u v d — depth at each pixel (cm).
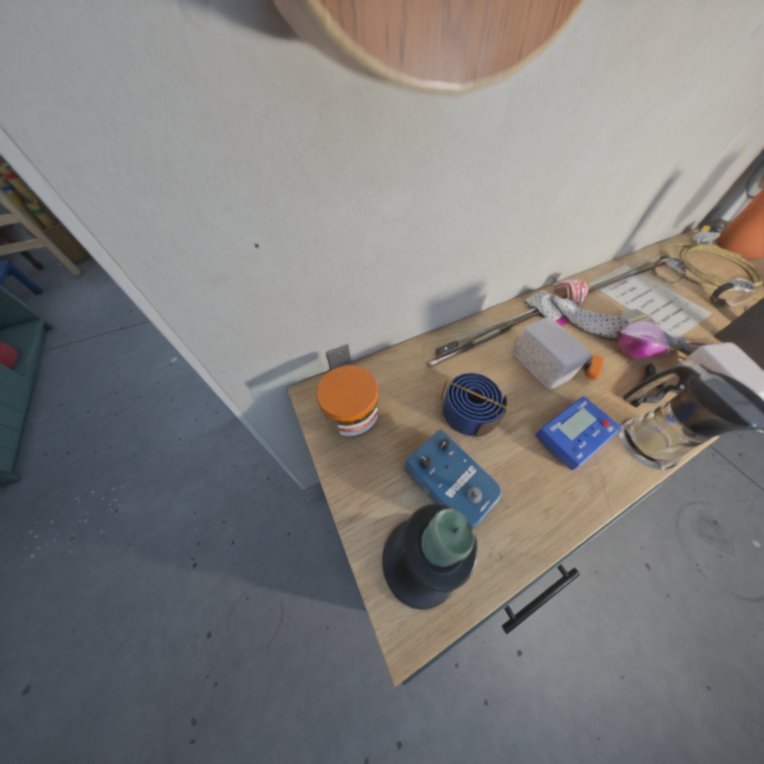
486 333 60.3
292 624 97.6
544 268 64.5
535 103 36.0
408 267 45.5
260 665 91.8
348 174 31.7
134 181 24.3
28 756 80.5
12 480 121.2
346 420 41.5
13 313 160.1
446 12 15.4
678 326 62.4
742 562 110.3
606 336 59.5
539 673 91.8
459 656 93.8
